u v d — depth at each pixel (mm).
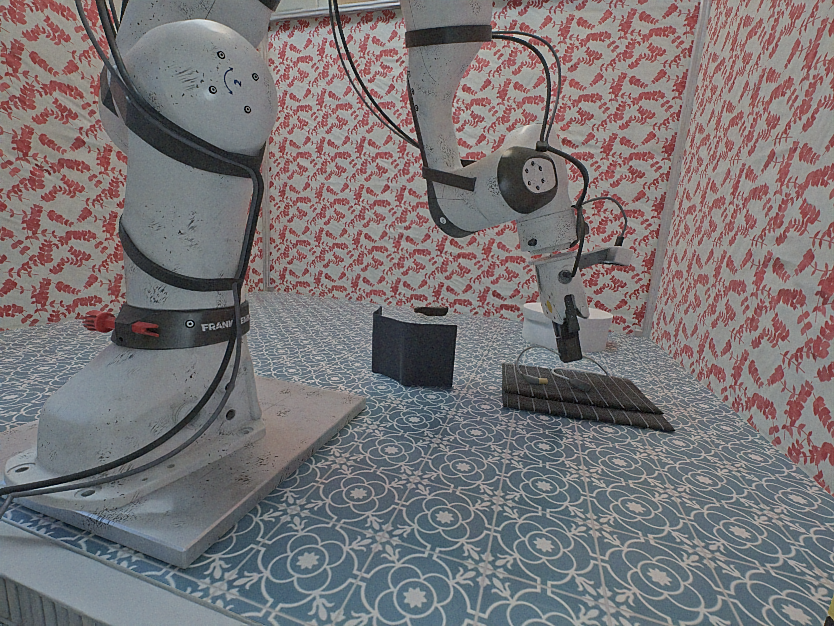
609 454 471
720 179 794
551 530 338
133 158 331
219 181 352
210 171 333
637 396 636
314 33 1318
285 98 1388
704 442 518
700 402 660
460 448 462
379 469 409
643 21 1040
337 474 396
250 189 400
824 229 479
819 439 444
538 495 384
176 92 290
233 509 315
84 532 302
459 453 451
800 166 541
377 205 1349
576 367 809
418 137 579
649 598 278
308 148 1393
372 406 559
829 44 512
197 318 379
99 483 292
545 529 339
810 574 309
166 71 285
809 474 453
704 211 855
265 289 1529
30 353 678
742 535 348
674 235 1035
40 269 843
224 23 386
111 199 962
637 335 1152
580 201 562
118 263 996
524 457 451
